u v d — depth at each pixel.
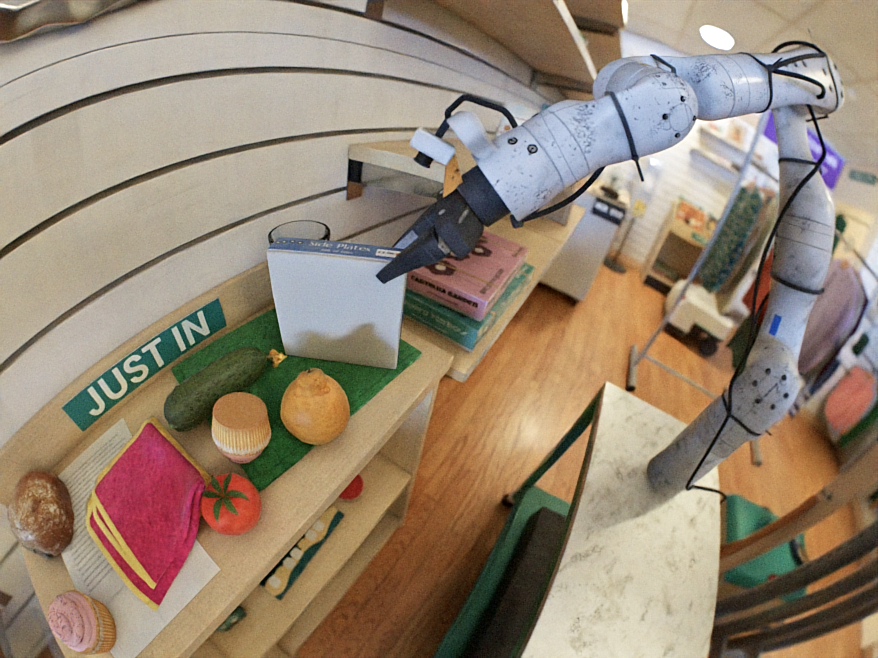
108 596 0.119
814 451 1.521
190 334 0.338
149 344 0.283
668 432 0.570
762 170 0.861
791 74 0.099
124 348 0.253
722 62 0.138
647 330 2.301
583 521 0.413
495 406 1.489
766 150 1.740
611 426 0.563
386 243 0.694
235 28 0.187
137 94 0.149
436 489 1.139
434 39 0.453
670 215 2.611
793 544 0.537
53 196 0.121
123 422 0.253
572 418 1.504
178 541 0.180
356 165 0.484
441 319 0.624
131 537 0.162
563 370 1.759
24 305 0.124
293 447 0.296
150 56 0.133
